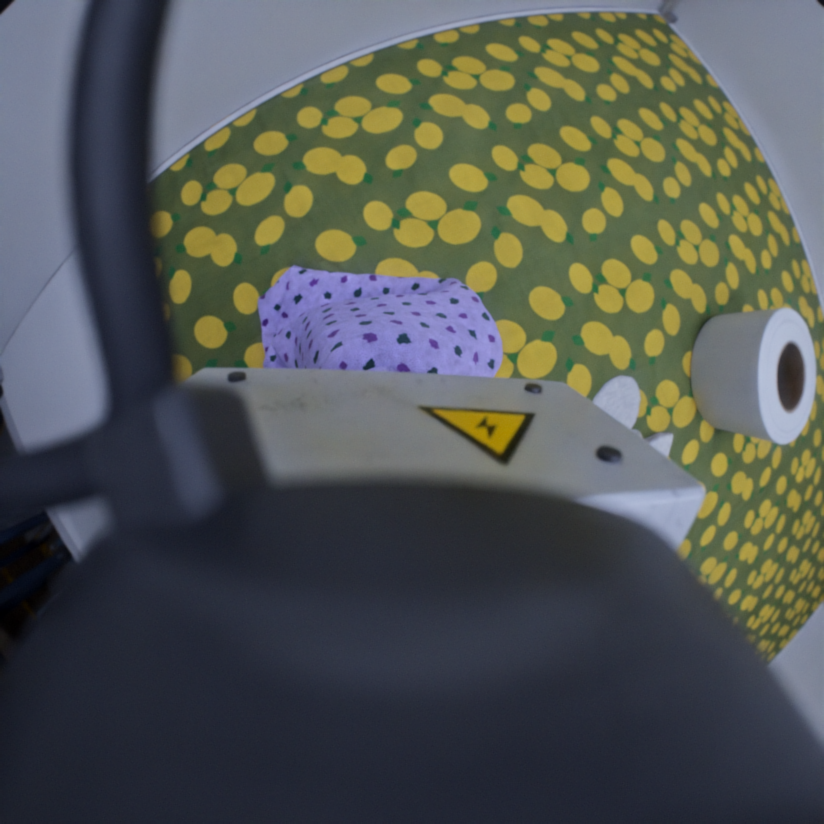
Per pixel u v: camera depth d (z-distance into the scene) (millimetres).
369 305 248
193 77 195
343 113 283
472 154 299
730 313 339
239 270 305
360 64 271
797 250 329
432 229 310
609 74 281
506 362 334
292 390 93
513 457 66
